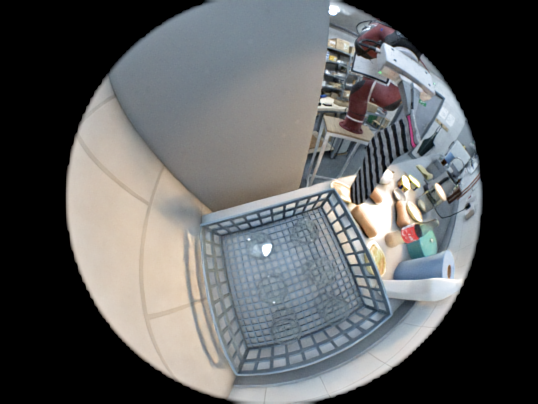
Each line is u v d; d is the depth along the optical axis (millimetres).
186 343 98
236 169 354
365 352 103
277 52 125
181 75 110
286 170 431
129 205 126
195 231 339
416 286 119
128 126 116
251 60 131
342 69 1822
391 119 2232
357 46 126
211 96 167
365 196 252
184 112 170
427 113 1094
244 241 353
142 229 146
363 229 340
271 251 342
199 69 116
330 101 1220
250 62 134
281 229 370
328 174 1679
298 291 271
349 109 610
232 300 257
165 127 174
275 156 358
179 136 206
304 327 217
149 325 63
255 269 314
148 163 187
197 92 149
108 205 81
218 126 225
